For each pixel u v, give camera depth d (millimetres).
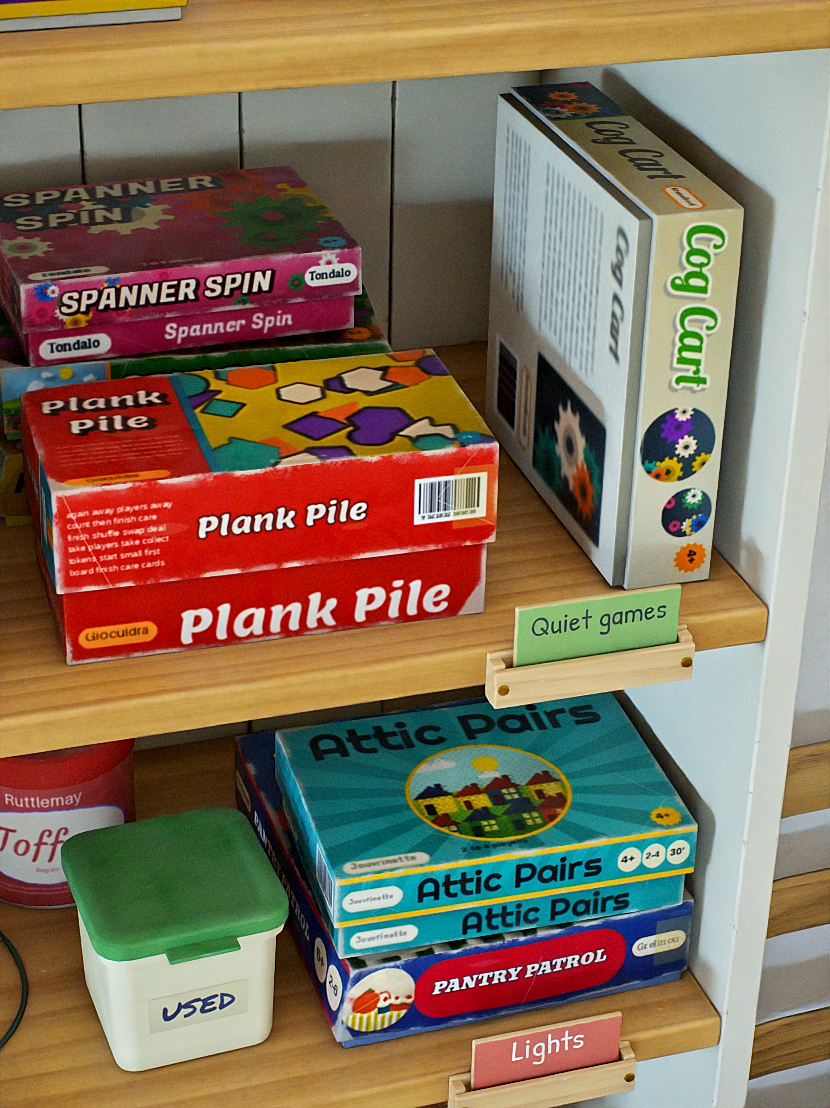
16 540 1105
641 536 1060
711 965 1193
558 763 1199
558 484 1123
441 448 1003
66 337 1077
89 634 1000
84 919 1111
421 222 1282
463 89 1252
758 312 1036
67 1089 1128
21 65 827
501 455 1198
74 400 1038
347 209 1265
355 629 1039
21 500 1109
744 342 1055
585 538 1096
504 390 1184
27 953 1220
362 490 1001
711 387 1032
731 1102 1218
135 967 1097
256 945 1122
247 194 1164
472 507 1021
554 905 1156
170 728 994
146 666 1007
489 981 1163
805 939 1693
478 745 1212
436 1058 1154
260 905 1116
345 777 1183
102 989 1135
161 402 1038
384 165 1259
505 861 1130
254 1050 1156
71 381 1090
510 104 1121
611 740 1219
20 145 1190
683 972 1218
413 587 1036
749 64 1012
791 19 913
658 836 1149
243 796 1304
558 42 887
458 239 1295
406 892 1122
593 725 1231
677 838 1153
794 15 912
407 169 1264
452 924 1144
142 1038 1127
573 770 1193
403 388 1057
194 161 1224
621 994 1201
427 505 1014
